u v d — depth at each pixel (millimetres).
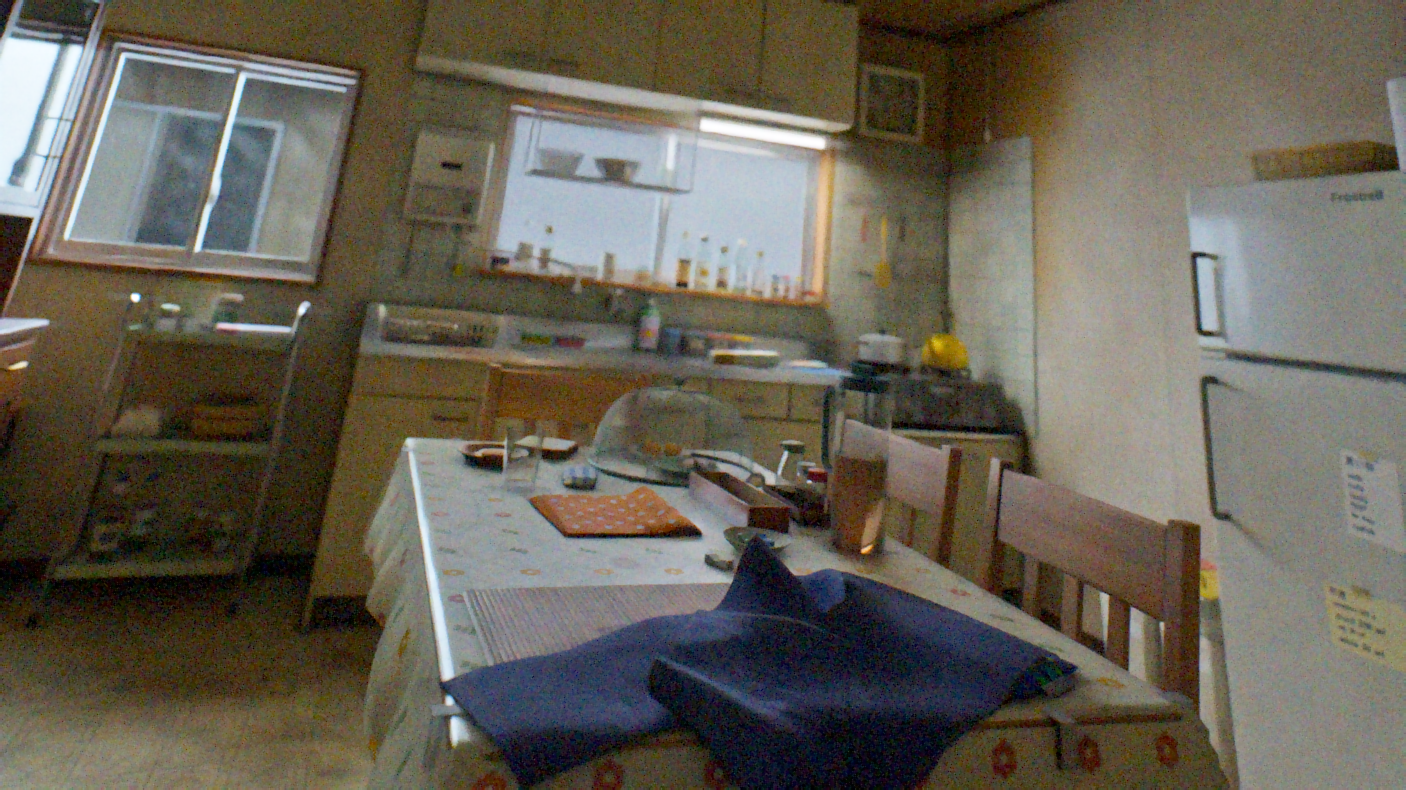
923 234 4195
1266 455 1918
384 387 2802
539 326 3483
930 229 4215
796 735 761
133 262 3170
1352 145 2022
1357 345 1787
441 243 3465
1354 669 1698
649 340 3554
